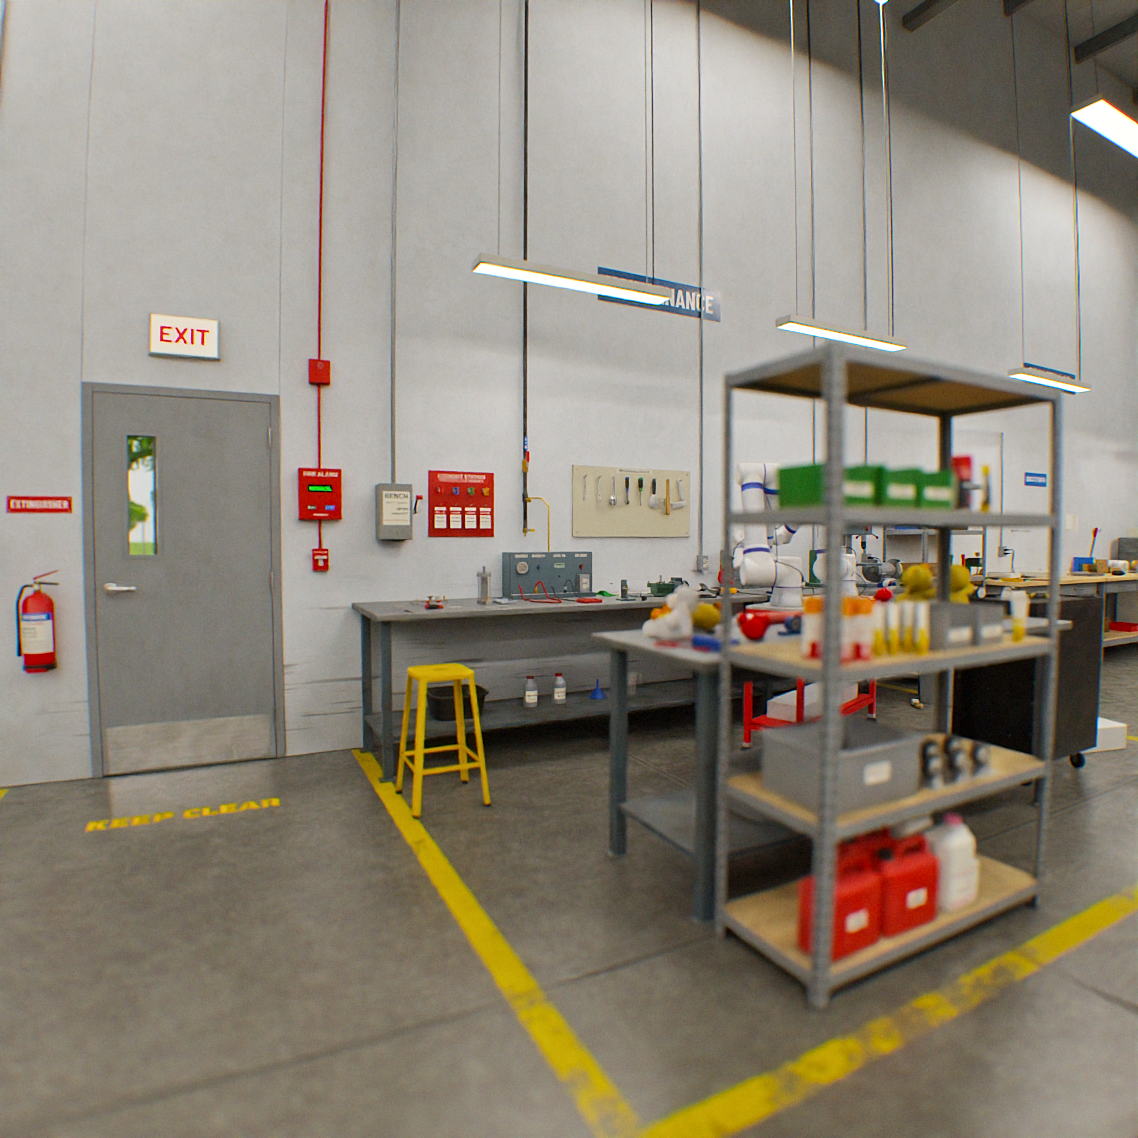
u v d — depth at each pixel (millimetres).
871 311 6163
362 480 4201
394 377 4205
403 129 4223
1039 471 7484
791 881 2563
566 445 4818
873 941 1954
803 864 2699
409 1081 1578
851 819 1858
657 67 5052
